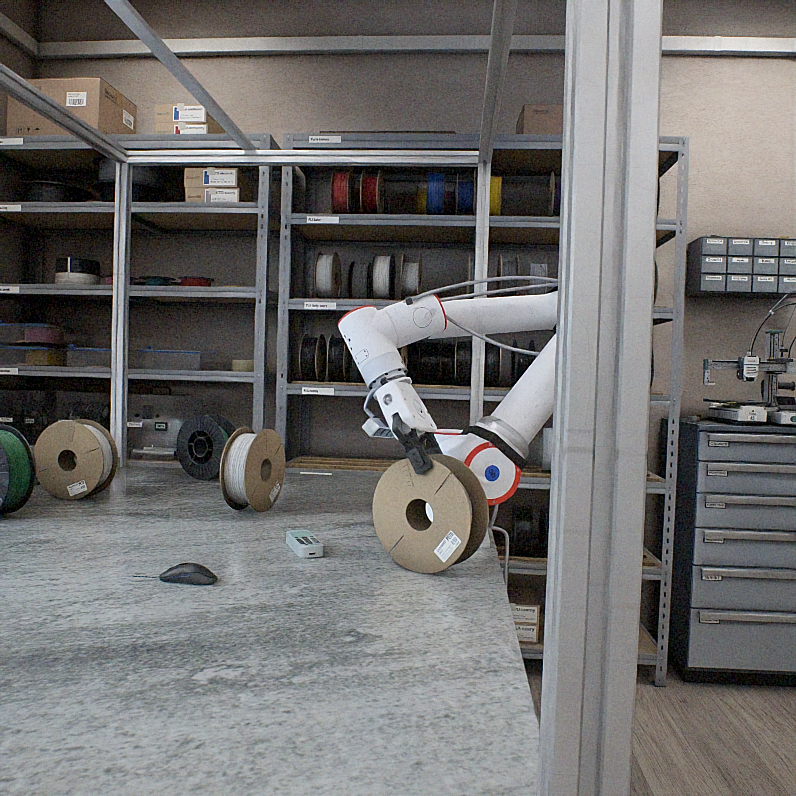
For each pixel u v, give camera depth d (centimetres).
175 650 80.4
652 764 196.7
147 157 224.7
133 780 54.3
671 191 285.7
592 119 31.8
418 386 256.8
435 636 87.6
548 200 267.2
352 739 62.0
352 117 294.9
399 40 288.4
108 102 269.7
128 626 87.4
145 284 266.0
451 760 59.0
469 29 290.0
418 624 91.7
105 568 112.3
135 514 154.9
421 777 56.3
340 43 290.3
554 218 246.1
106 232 302.8
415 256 294.7
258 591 103.4
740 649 245.8
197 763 57.2
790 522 243.1
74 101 263.8
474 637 87.6
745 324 285.1
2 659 75.8
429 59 291.6
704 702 236.4
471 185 254.9
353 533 143.5
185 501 172.3
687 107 284.1
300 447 299.2
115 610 93.0
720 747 206.6
